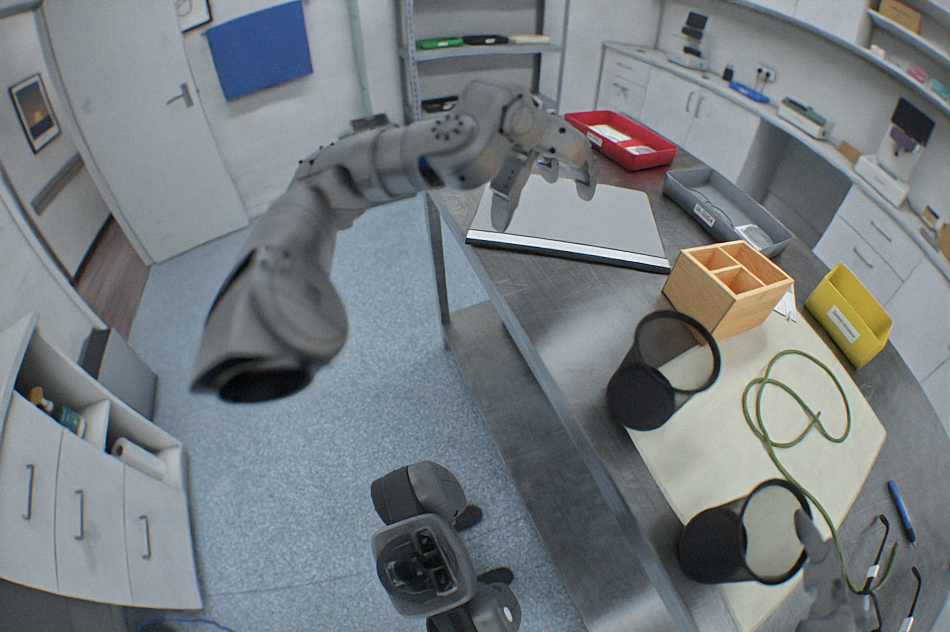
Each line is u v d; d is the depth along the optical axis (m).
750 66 1.615
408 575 0.278
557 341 0.405
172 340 1.442
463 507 0.557
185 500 0.860
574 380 0.371
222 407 1.228
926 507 0.156
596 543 0.786
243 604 0.720
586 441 0.331
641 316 0.428
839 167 0.994
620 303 0.443
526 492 0.898
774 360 0.366
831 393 0.326
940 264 0.574
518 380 1.140
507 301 0.445
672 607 0.219
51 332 0.766
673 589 0.217
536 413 1.062
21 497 0.206
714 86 1.515
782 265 0.502
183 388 1.266
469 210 0.576
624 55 2.048
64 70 0.692
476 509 1.017
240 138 1.737
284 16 1.293
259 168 1.937
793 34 1.186
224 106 1.547
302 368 0.161
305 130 1.910
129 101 1.103
